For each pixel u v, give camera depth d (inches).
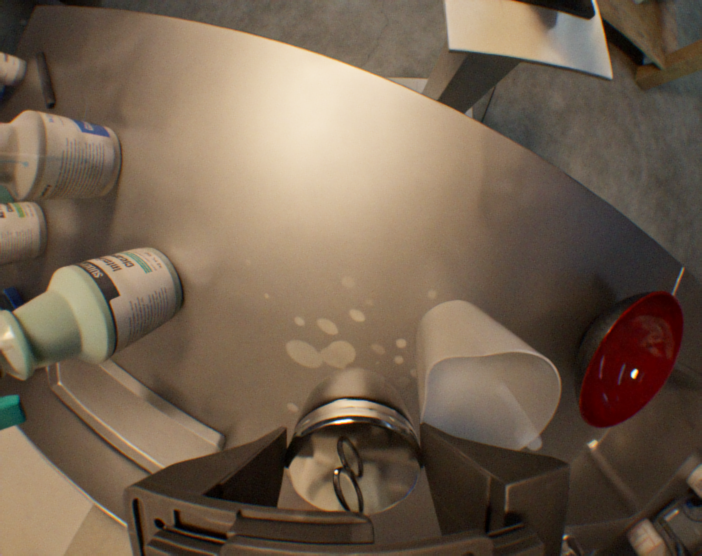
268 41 10.20
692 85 36.55
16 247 9.86
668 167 39.88
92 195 10.40
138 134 11.00
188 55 10.49
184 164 10.95
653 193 40.90
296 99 10.36
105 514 8.19
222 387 11.87
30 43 11.17
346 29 43.20
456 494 2.74
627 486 14.46
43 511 5.65
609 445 19.74
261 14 43.88
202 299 11.46
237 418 12.01
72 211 11.76
